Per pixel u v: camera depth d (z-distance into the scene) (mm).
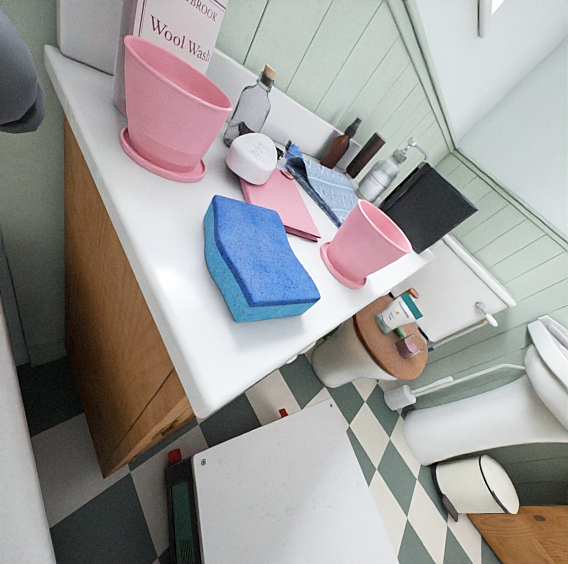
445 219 510
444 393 1365
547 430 902
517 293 1105
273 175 321
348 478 647
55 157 309
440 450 1170
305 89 437
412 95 634
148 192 180
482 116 1080
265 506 506
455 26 540
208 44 212
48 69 225
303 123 462
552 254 1016
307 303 173
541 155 1004
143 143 190
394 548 894
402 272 413
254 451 558
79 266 347
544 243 1026
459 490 1104
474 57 678
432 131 880
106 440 422
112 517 570
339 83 469
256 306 141
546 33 800
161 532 598
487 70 777
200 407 120
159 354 188
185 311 138
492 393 1121
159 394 202
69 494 555
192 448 736
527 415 941
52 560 197
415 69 557
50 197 344
